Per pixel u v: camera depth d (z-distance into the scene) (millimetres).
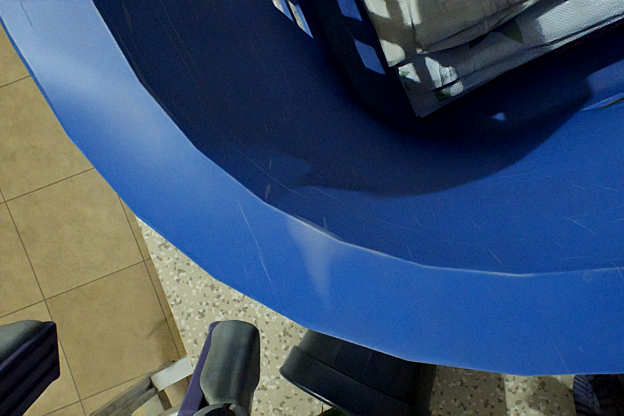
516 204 148
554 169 184
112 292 1320
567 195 148
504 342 97
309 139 168
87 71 106
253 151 123
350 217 116
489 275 98
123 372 1318
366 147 213
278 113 166
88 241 1326
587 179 157
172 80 117
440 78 297
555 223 125
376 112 333
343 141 200
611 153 176
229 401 111
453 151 276
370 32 335
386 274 100
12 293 1348
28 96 1340
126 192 106
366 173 167
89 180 1325
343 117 247
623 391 281
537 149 232
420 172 199
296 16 344
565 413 327
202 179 104
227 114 129
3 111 1347
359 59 336
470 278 98
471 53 296
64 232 1333
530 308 97
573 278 96
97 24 106
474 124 328
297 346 299
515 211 141
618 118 225
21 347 130
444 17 285
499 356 98
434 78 297
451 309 98
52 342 139
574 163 183
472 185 181
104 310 1323
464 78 298
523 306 97
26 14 107
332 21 337
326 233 101
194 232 104
